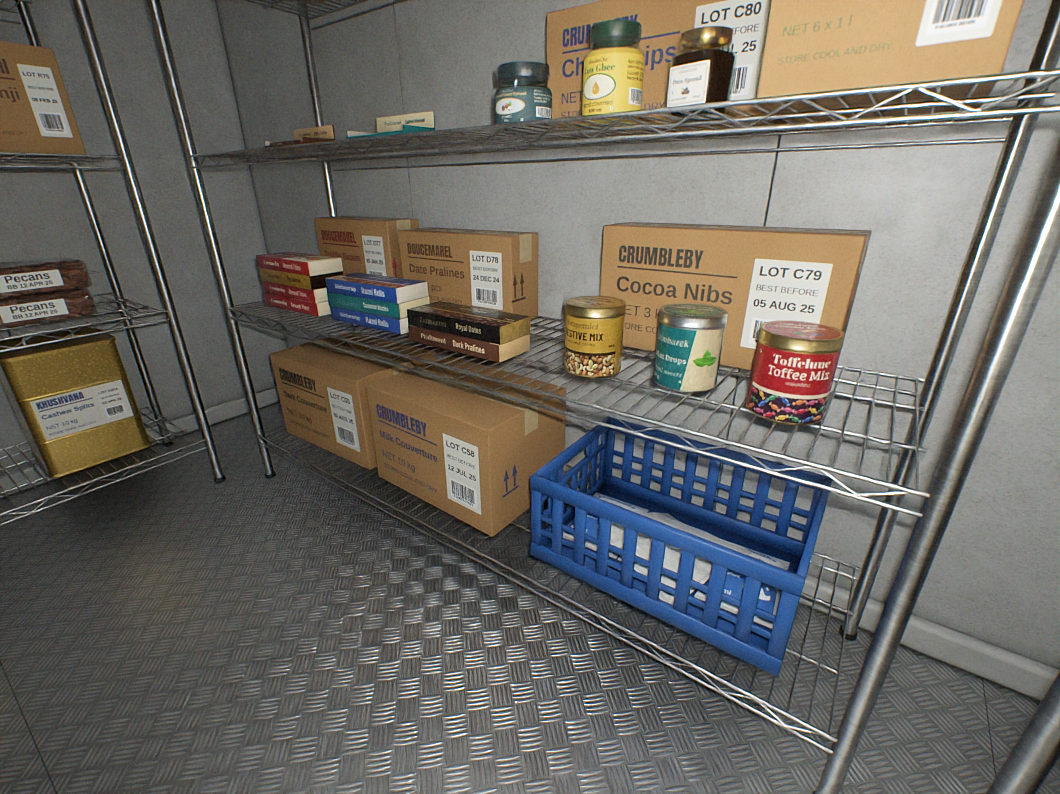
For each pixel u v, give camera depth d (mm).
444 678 936
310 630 1041
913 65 457
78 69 1442
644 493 1154
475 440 997
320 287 1238
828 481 894
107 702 899
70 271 1240
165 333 1770
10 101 1085
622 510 822
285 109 1636
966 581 909
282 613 1083
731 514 1042
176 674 950
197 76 1675
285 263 1257
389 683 928
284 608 1096
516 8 1064
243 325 1982
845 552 1021
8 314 1165
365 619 1066
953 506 511
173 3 1581
